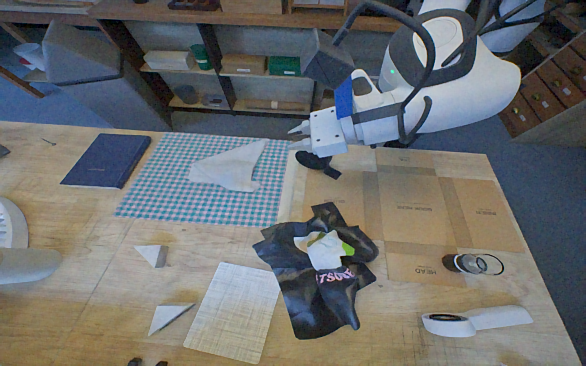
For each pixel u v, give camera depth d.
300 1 1.075
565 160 1.643
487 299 0.403
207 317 0.383
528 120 1.605
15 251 0.373
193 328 0.375
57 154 0.588
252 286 0.411
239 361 0.352
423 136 1.773
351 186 0.533
